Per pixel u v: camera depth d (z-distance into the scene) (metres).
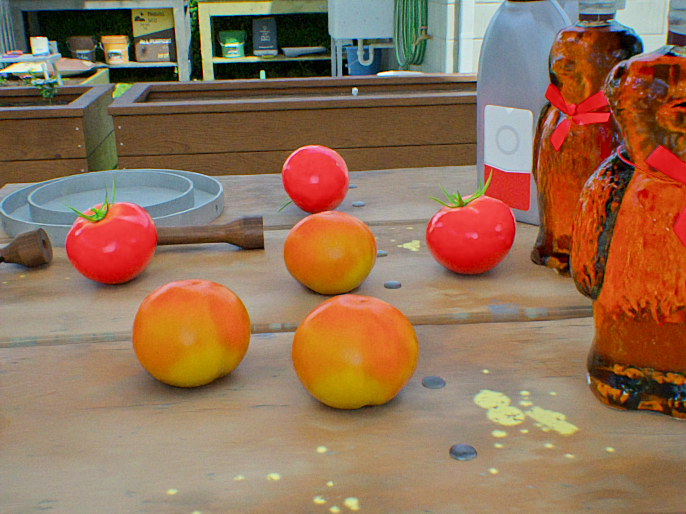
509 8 0.759
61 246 0.770
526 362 0.528
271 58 7.341
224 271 0.700
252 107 2.720
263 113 2.742
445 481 0.408
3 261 0.711
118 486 0.409
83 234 0.642
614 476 0.409
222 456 0.432
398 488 0.403
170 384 0.496
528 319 0.610
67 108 2.665
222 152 2.776
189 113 2.719
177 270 0.705
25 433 0.458
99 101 2.926
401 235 0.786
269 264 0.715
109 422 0.467
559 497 0.394
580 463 0.420
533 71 0.752
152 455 0.434
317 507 0.390
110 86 3.164
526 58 0.754
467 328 0.580
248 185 0.981
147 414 0.475
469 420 0.462
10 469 0.425
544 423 0.458
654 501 0.389
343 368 0.446
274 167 2.808
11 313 0.621
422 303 0.625
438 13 4.961
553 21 0.740
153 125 2.721
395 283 0.658
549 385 0.499
